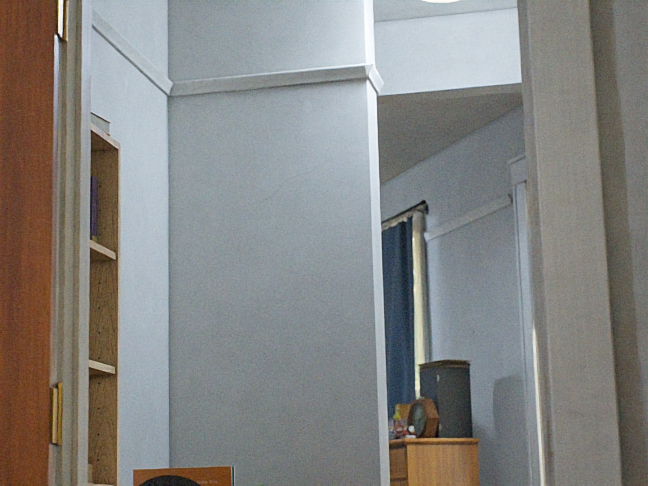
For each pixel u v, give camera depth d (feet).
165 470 13.602
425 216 25.634
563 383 7.303
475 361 23.517
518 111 22.589
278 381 15.545
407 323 25.651
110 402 11.225
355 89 16.031
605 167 7.547
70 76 8.417
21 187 8.015
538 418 21.425
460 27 18.322
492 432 22.837
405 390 25.555
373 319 15.450
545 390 7.383
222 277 15.930
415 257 25.800
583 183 7.489
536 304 7.616
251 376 15.624
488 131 23.515
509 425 22.326
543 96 7.632
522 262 22.088
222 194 16.131
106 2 14.642
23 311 7.864
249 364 15.657
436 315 24.993
